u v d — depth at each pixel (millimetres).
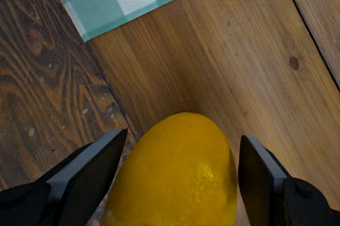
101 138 69
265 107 143
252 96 142
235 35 144
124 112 744
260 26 151
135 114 118
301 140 148
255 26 150
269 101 145
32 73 686
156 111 122
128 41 123
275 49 152
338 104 162
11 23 689
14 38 686
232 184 76
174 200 60
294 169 143
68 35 727
